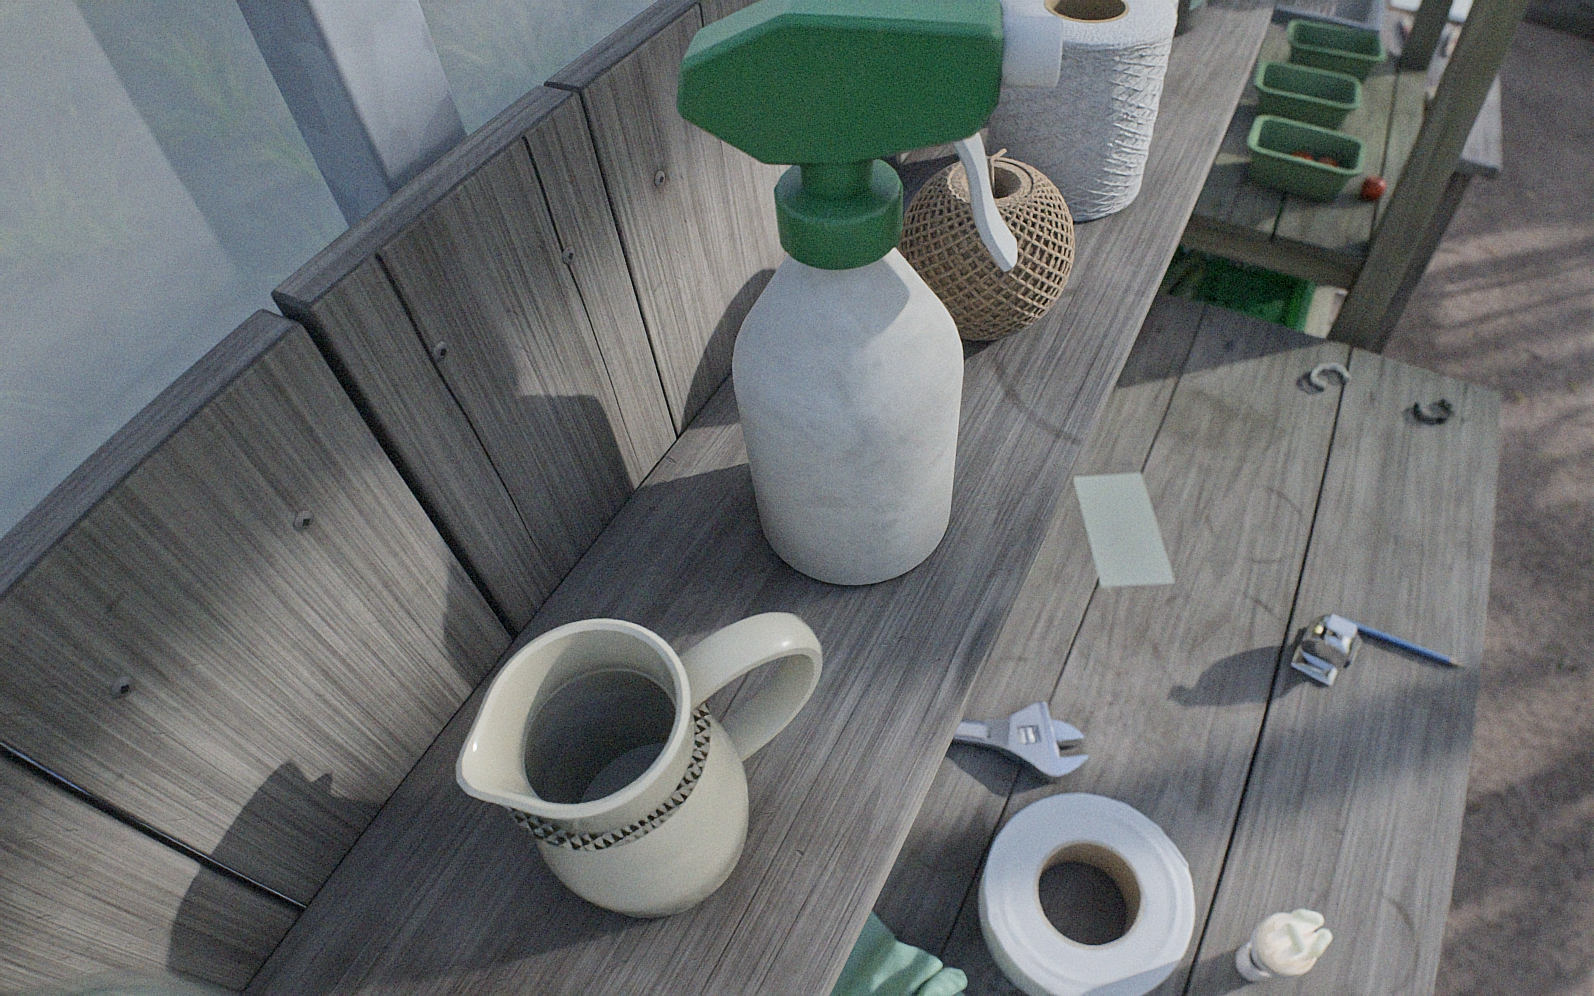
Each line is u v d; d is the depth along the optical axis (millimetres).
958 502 406
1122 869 680
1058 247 422
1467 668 795
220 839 267
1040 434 428
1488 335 2273
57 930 220
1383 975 645
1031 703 809
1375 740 762
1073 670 826
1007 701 812
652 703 316
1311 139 1095
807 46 228
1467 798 1548
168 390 224
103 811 232
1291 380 1032
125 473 207
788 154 254
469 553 334
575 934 303
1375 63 1208
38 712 201
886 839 317
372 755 322
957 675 354
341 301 246
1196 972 662
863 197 266
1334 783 742
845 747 339
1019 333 472
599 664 274
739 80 238
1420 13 1225
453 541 328
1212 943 674
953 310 434
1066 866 720
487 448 323
